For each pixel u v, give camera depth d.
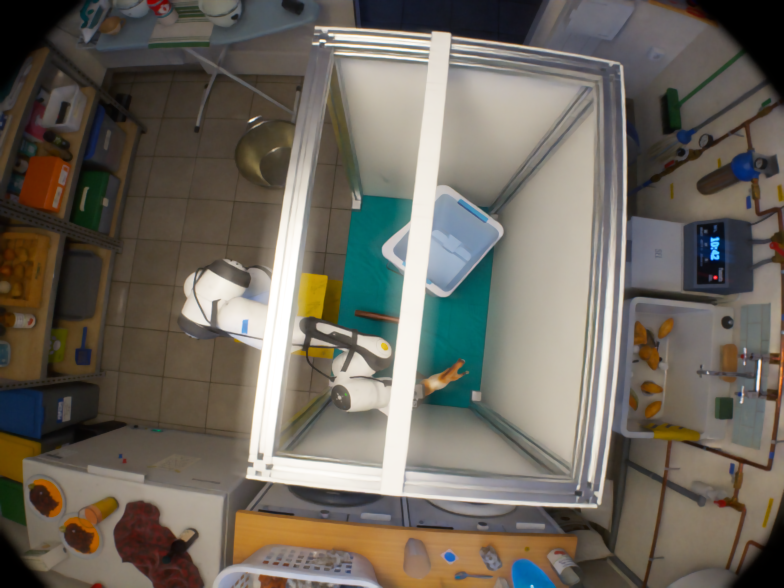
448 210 1.384
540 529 1.514
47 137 1.738
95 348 2.230
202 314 0.860
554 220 0.998
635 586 1.846
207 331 0.882
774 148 1.302
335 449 0.842
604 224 0.673
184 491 1.440
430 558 1.379
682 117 1.902
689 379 1.585
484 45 0.699
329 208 2.397
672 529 1.690
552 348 0.925
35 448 1.785
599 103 0.716
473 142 1.100
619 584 1.904
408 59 0.725
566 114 0.879
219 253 2.375
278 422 0.671
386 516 1.520
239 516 1.389
